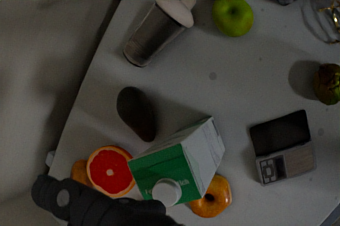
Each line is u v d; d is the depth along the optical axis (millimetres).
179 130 400
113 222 92
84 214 102
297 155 319
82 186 117
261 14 330
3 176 638
